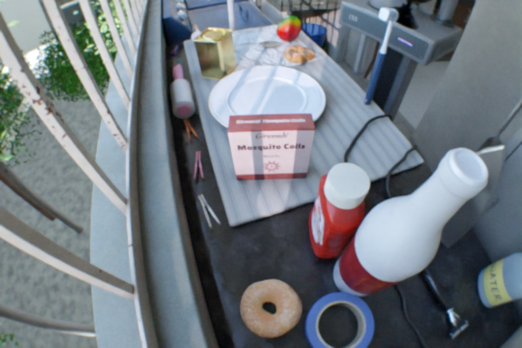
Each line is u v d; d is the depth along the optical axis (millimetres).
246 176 450
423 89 2099
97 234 301
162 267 281
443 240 368
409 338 314
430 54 602
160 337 235
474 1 1773
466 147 1174
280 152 400
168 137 415
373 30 696
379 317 336
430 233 183
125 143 353
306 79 611
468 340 299
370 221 235
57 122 173
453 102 1217
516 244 327
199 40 554
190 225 423
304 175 455
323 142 514
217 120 523
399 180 476
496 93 905
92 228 306
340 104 585
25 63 129
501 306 322
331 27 2127
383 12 388
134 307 251
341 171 281
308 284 368
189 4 1183
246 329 330
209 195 457
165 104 469
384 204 233
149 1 894
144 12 727
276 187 452
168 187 345
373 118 539
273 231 418
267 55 716
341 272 324
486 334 300
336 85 631
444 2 616
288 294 336
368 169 476
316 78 647
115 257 284
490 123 979
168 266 282
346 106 582
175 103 536
